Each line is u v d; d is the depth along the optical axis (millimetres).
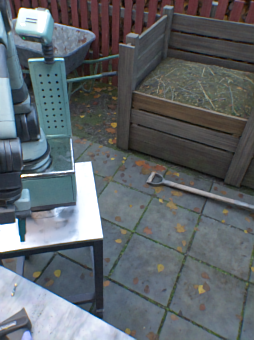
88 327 754
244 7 2951
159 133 2331
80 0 2910
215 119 2054
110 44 3781
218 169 2290
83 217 1173
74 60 2767
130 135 2477
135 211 2096
